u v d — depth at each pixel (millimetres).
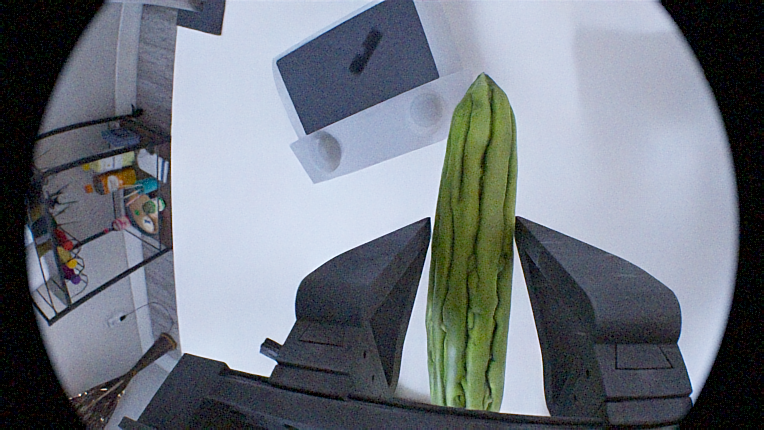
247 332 503
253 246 422
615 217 282
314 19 286
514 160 130
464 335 121
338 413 62
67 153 1245
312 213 374
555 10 231
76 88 1154
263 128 347
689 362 314
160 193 1505
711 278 272
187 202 425
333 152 263
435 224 136
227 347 539
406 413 59
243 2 295
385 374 104
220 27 308
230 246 435
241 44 314
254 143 358
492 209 122
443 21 229
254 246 422
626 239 286
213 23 300
